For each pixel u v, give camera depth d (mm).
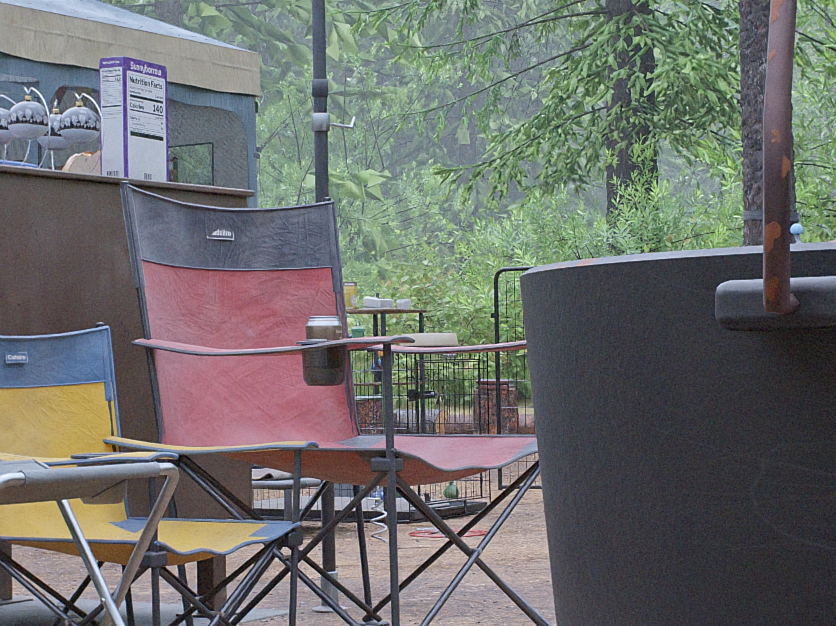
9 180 4099
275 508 7700
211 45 10846
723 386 429
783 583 423
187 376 4139
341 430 4427
